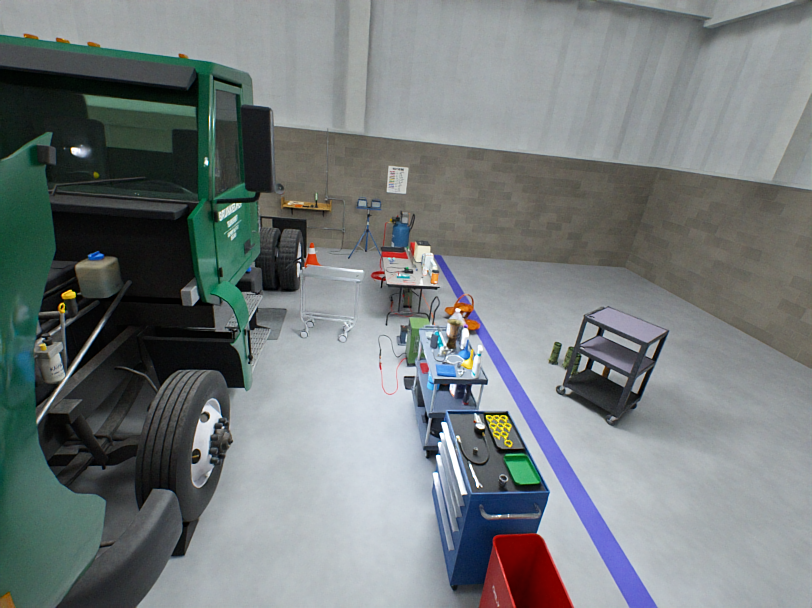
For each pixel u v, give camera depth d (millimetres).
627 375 3985
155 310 3081
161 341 3111
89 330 2848
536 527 2283
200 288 2866
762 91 7040
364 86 7565
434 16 7580
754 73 7158
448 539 2417
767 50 6963
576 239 9678
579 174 9029
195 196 2976
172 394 2527
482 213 9143
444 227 9176
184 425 2413
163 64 2683
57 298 2561
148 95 3756
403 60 7845
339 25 7471
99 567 1742
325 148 8199
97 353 2952
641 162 9186
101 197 2711
